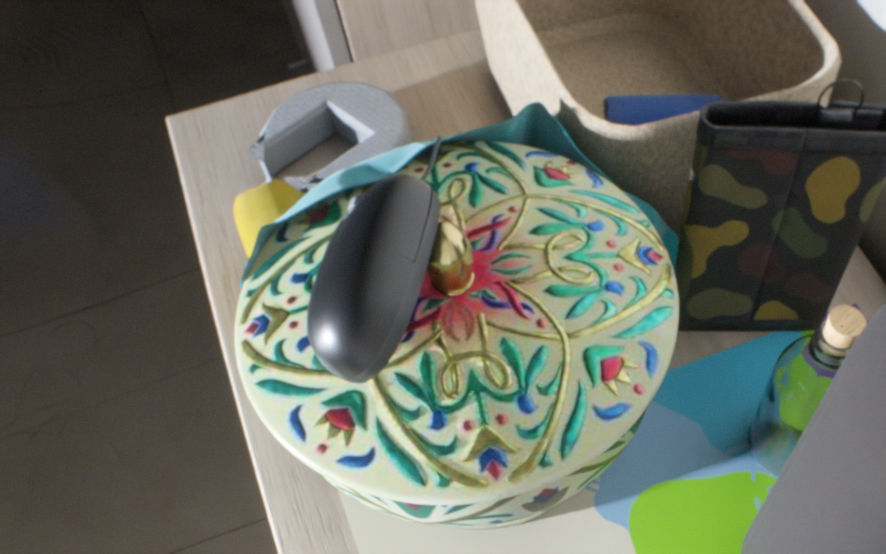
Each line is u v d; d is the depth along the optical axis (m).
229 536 1.249
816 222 0.339
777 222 0.340
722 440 0.387
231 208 0.444
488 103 0.477
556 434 0.281
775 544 0.298
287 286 0.304
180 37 1.715
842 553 0.257
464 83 0.485
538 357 0.287
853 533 0.243
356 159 0.426
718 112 0.304
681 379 0.400
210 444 1.313
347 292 0.246
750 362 0.404
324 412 0.283
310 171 0.455
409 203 0.261
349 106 0.443
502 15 0.386
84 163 1.566
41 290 1.441
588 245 0.309
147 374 1.367
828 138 0.297
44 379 1.364
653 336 0.300
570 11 0.481
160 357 1.381
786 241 0.351
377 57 0.495
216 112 0.476
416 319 0.291
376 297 0.248
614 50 0.489
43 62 1.666
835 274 0.370
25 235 1.492
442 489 0.276
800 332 0.412
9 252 1.475
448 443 0.278
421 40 0.559
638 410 0.290
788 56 0.394
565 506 0.372
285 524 0.368
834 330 0.290
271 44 1.710
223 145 0.464
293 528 0.368
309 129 0.448
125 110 1.626
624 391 0.290
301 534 0.366
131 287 1.442
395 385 0.283
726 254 0.359
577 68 0.482
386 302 0.250
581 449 0.282
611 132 0.337
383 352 0.254
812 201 0.328
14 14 1.707
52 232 1.496
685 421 0.391
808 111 0.304
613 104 0.410
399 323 0.254
